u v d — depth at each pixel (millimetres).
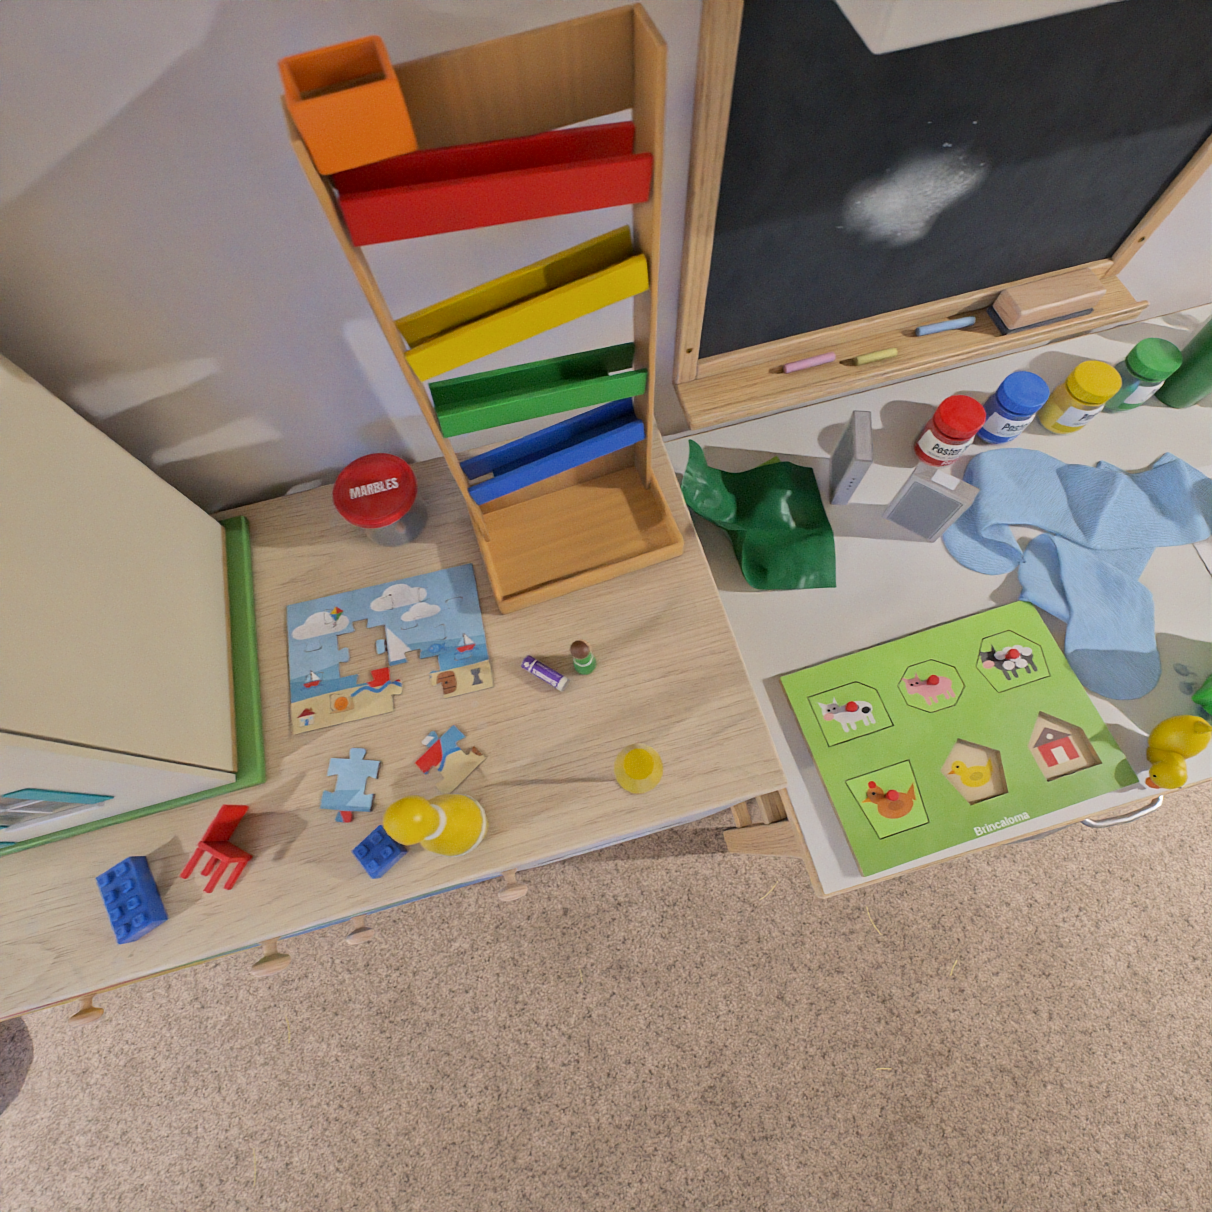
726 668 603
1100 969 1186
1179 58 514
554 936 1243
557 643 619
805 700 658
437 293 539
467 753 584
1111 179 612
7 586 388
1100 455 762
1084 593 687
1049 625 688
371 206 319
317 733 596
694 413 693
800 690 662
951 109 501
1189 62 519
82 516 466
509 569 641
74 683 418
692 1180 1098
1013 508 727
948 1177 1085
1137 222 677
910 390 807
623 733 584
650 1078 1153
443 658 616
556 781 571
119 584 486
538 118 338
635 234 420
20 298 452
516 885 697
